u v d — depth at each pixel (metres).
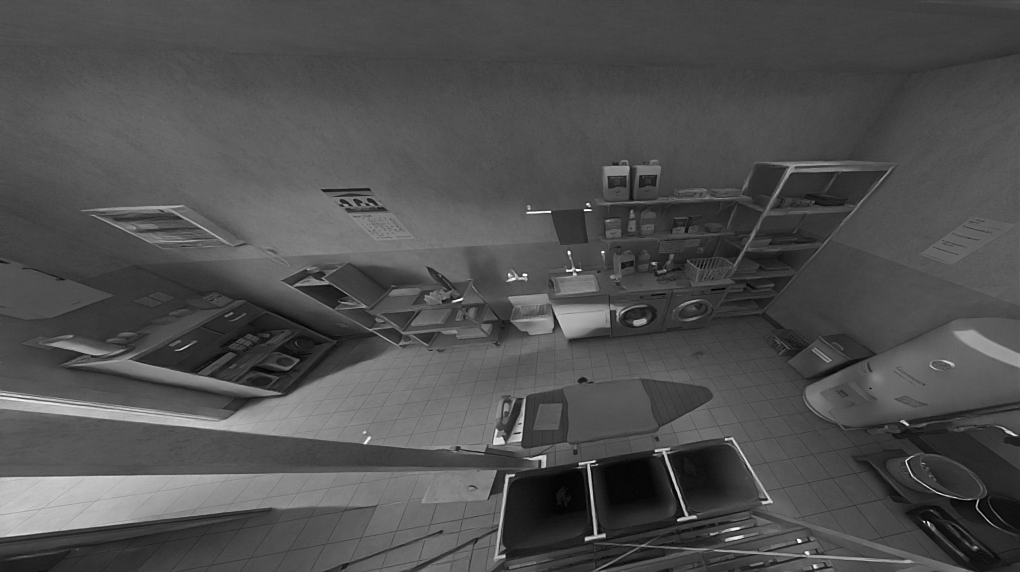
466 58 1.105
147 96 1.077
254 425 1.917
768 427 1.880
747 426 1.888
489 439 1.816
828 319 2.218
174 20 0.750
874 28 0.835
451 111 1.266
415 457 0.661
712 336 2.760
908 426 1.544
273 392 2.046
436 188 1.567
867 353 1.837
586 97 1.297
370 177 1.462
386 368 2.394
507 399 1.121
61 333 1.422
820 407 1.875
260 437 0.380
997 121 1.176
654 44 0.960
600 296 2.077
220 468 0.349
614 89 1.286
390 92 1.176
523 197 1.698
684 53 1.060
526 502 1.082
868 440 1.795
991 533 1.368
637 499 1.424
